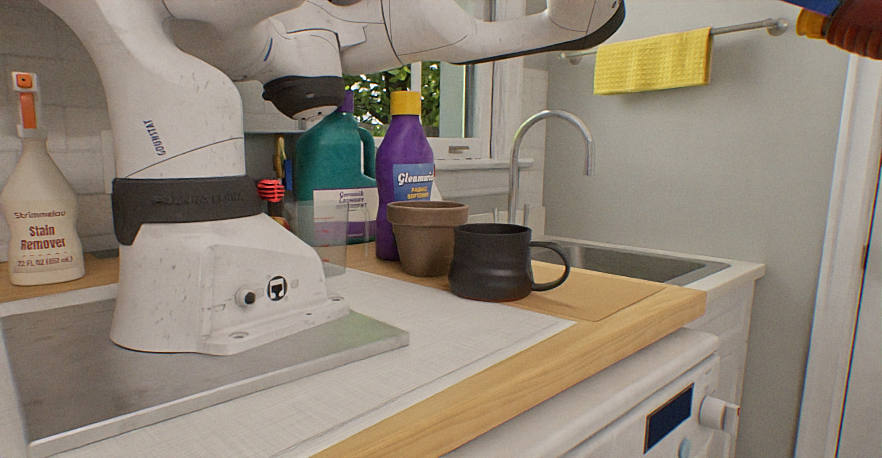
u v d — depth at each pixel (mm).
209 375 376
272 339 444
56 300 618
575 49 751
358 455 300
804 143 1243
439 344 465
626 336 506
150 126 406
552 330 497
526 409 408
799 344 1292
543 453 379
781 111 1270
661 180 1499
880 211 1156
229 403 359
